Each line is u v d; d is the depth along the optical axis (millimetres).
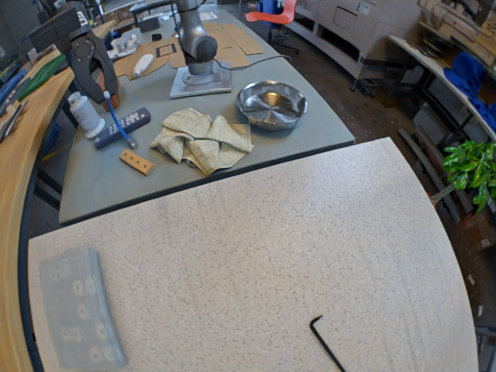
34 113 311
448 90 2328
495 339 469
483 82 795
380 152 293
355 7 1114
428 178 1309
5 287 121
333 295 195
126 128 393
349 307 187
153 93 483
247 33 703
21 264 196
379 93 1838
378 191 258
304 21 2367
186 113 413
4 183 207
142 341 162
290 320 183
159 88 494
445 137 1354
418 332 159
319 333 174
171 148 352
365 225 234
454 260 201
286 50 2187
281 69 540
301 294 197
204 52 380
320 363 156
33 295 159
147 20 753
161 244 220
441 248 212
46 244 203
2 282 123
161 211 239
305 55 2141
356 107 1661
